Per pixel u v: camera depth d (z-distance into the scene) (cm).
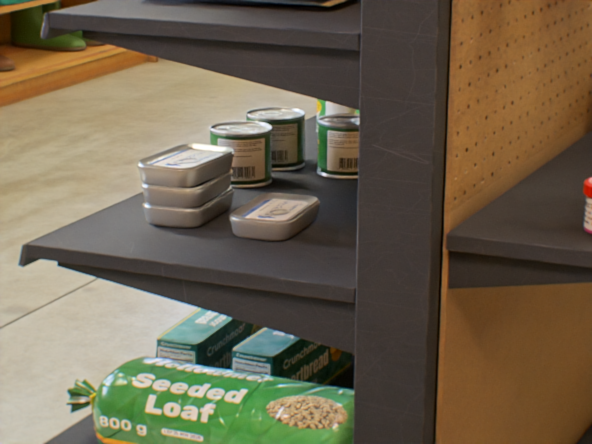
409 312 145.7
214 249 161.0
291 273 153.3
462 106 142.7
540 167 167.2
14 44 596.6
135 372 171.8
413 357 147.0
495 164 154.1
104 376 299.3
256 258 158.0
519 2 153.0
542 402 184.4
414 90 138.5
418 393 148.0
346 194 181.8
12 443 269.6
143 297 344.1
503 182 157.4
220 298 157.2
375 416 150.7
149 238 164.8
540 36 161.0
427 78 137.6
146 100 548.5
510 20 151.3
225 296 156.9
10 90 540.4
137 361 174.5
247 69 147.9
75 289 349.9
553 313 182.6
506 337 166.8
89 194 427.4
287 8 155.2
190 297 158.6
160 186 166.7
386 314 146.7
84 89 567.4
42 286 351.4
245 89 567.4
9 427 276.1
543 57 163.1
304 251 160.3
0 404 286.1
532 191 157.7
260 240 164.1
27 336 320.4
